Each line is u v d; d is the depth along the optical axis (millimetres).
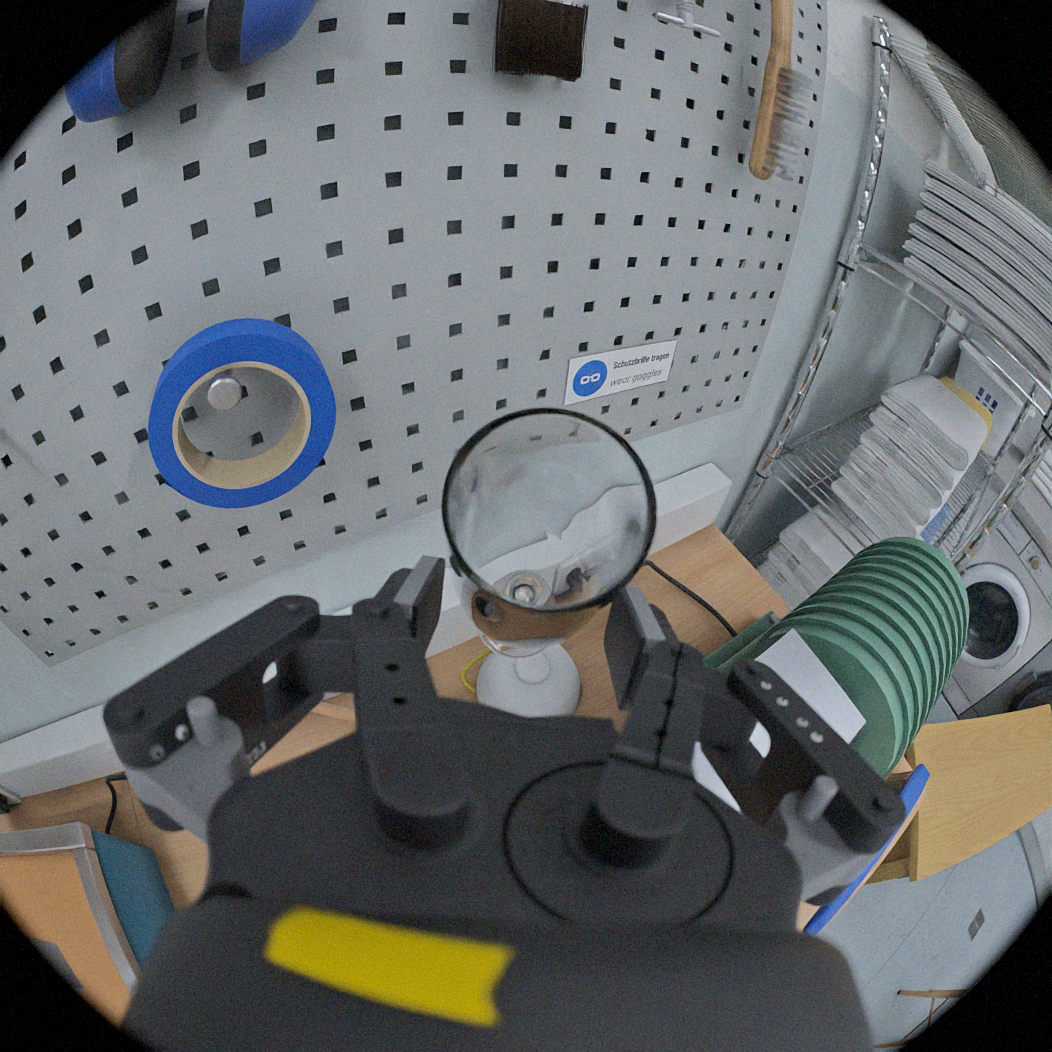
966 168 430
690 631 590
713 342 458
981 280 309
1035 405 277
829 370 697
